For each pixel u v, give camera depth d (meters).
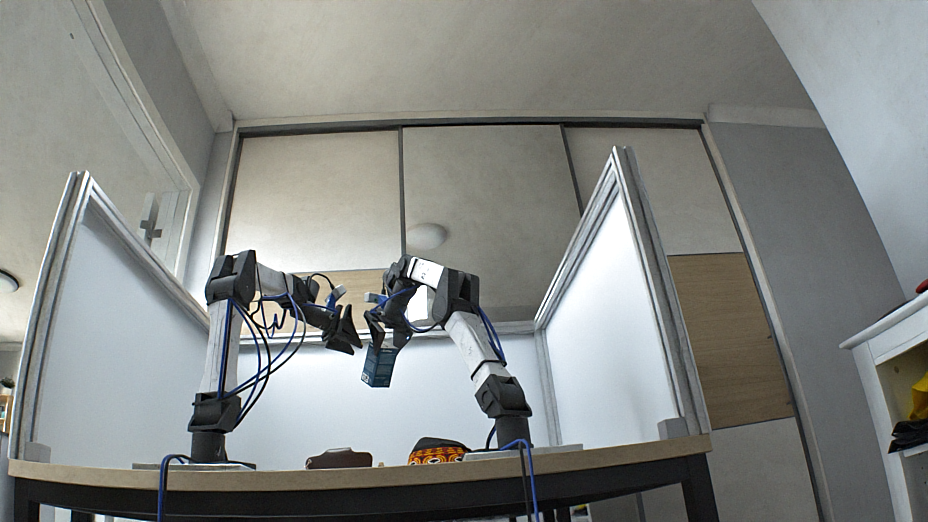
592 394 1.524
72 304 1.029
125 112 1.761
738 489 1.993
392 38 2.296
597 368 1.474
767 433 2.110
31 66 2.034
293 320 2.204
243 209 2.442
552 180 2.595
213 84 2.374
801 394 2.141
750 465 2.042
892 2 1.119
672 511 1.944
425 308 2.232
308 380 1.951
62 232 0.963
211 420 0.926
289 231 2.404
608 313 1.372
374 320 1.411
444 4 2.161
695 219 2.604
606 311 1.387
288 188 2.515
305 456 1.821
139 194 3.061
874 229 2.614
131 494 0.762
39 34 1.892
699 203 2.654
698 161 2.790
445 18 2.227
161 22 1.899
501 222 2.459
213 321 1.022
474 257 2.363
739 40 2.422
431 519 1.712
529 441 0.946
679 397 0.912
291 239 2.385
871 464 1.999
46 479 0.740
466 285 1.225
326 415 1.896
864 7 1.230
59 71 2.114
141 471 0.773
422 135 2.671
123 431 1.201
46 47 1.969
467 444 1.889
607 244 1.358
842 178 2.767
